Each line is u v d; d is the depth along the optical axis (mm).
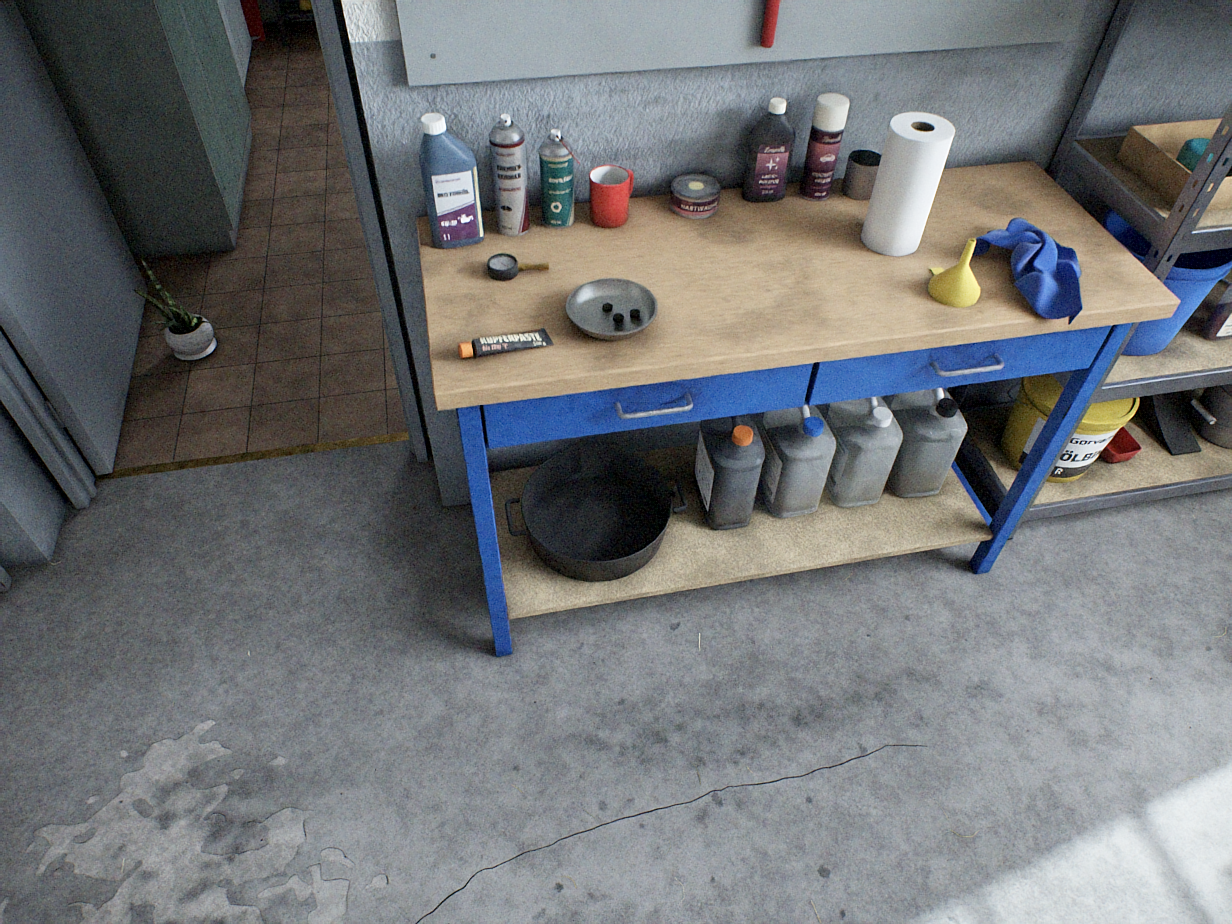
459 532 2313
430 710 1968
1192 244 1660
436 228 1600
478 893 1709
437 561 2248
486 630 2112
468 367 1410
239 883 1713
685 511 2172
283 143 3705
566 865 1748
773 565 2065
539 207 1740
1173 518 2399
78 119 2734
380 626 2113
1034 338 1627
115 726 1926
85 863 1733
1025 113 1840
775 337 1479
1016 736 1956
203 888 1706
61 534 2280
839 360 1561
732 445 1952
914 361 1605
